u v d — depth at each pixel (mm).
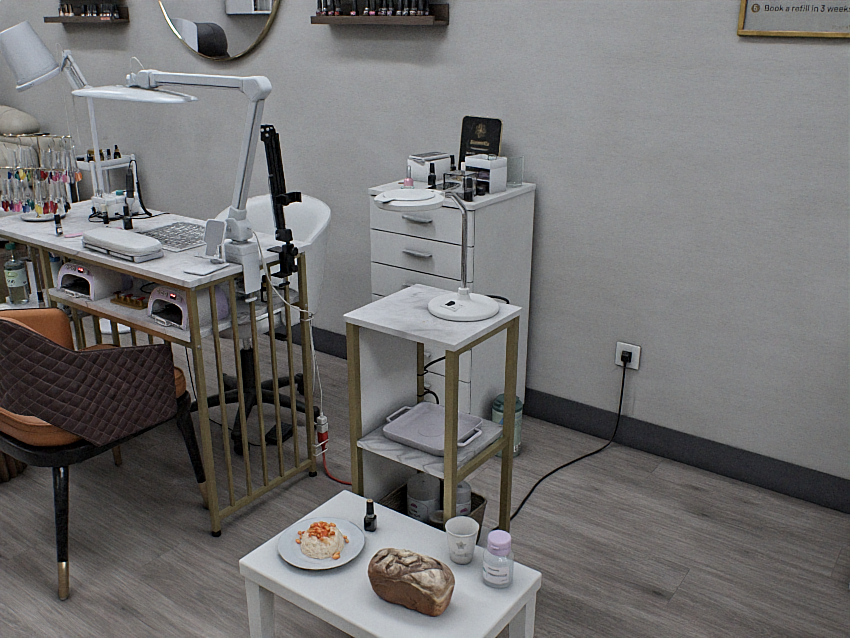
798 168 2319
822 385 2453
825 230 2324
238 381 2359
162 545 2367
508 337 1939
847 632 2027
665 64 2456
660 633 2030
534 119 2766
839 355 2399
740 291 2520
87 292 2519
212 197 3872
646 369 2787
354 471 2012
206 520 2486
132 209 2786
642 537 2406
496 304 1893
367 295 3459
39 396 1996
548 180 2801
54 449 2107
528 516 2508
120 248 2272
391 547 1792
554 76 2678
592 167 2692
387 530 1851
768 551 2339
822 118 2245
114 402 2144
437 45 2906
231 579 2226
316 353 3709
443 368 2757
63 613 2094
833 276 2347
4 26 4512
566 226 2811
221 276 2191
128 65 3963
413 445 1932
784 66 2264
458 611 1599
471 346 1778
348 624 1581
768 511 2529
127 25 3882
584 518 2498
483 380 2795
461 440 1946
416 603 1582
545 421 3093
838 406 2443
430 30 2905
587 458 2835
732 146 2410
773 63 2278
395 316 1864
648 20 2448
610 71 2562
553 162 2770
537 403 3092
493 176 2625
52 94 4420
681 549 2351
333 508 1933
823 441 2499
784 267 2421
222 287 2584
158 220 2727
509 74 2772
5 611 2098
